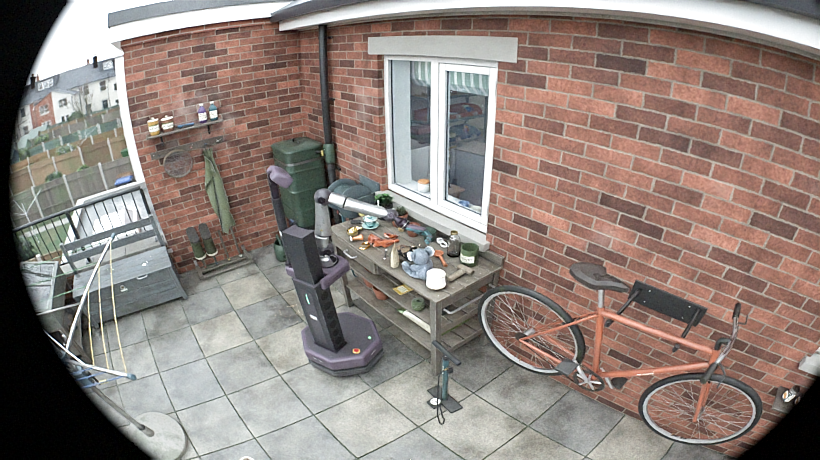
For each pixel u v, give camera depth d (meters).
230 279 3.147
